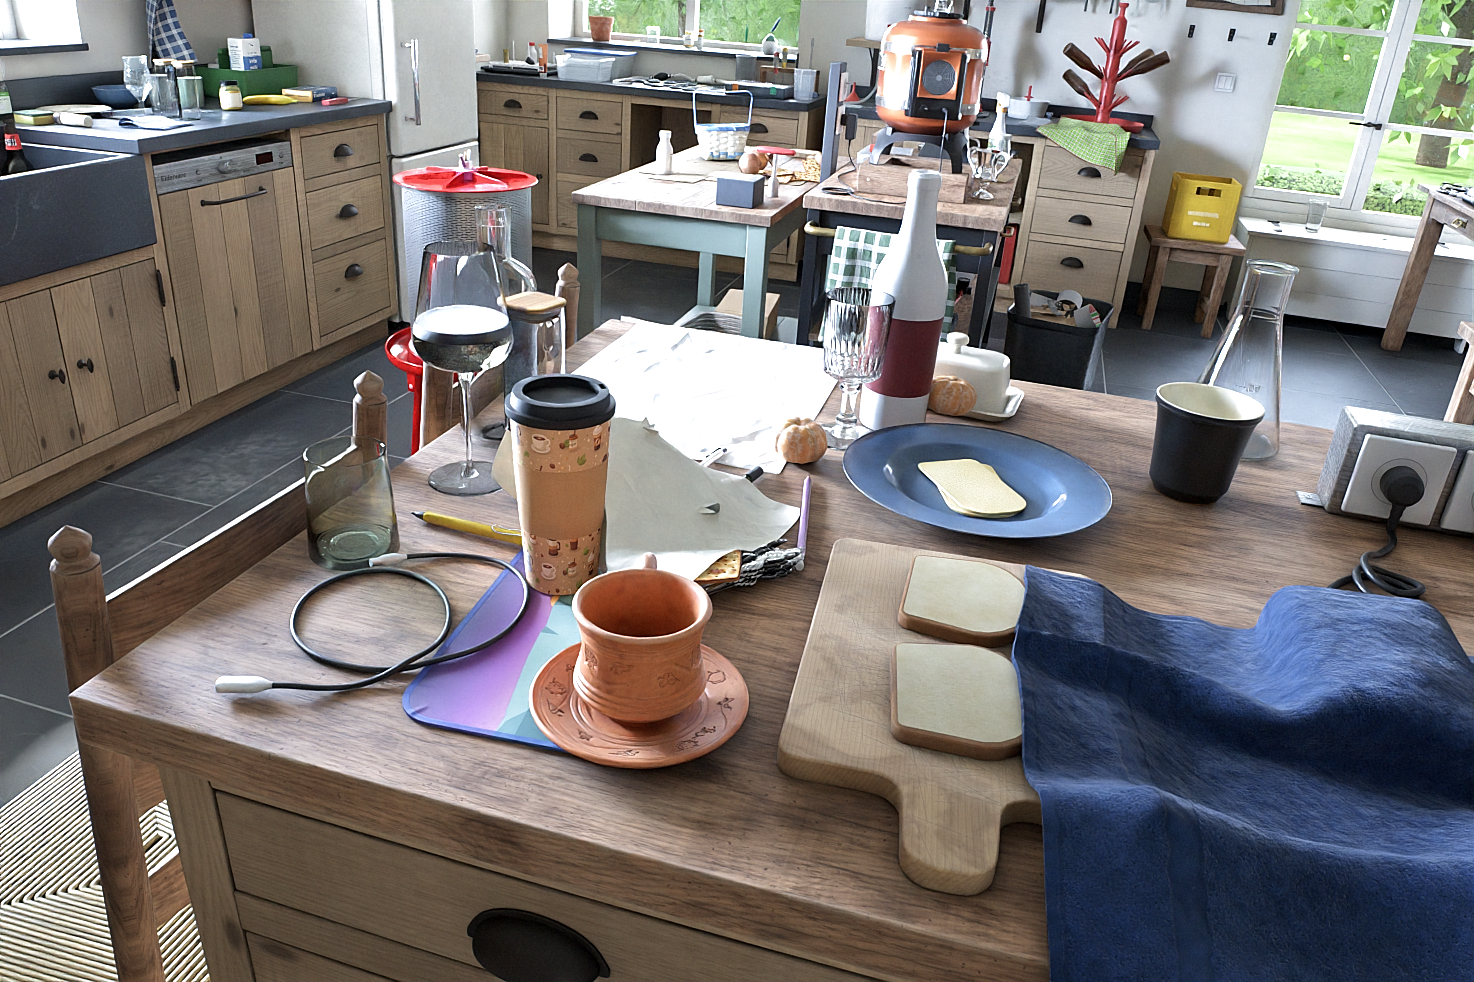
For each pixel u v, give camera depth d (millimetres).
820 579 884
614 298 4918
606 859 600
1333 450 1077
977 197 2973
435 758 654
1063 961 539
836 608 810
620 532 913
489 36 5607
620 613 705
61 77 3168
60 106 3140
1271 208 5431
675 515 936
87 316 2753
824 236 2815
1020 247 4941
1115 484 1099
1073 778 632
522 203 3031
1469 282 4934
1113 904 557
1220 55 4880
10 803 1223
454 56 4164
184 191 3000
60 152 2837
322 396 3607
